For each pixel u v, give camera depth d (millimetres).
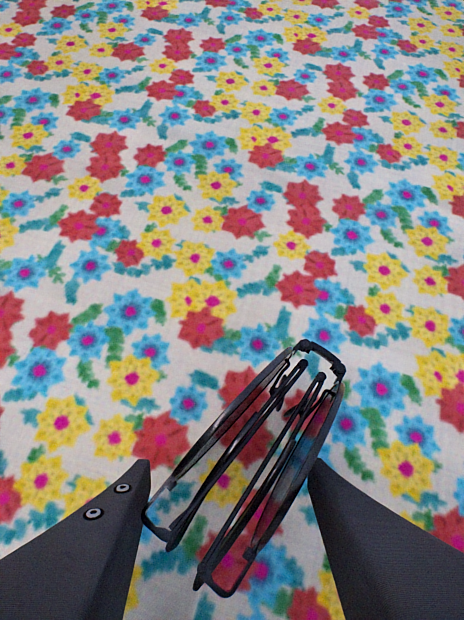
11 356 149
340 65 239
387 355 154
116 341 153
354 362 152
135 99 218
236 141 206
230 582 119
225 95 222
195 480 132
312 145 206
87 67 229
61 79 224
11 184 187
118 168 194
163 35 246
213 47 243
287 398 145
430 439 140
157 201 186
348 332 158
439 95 229
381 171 199
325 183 194
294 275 169
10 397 142
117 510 90
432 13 269
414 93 229
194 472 133
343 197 191
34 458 133
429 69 240
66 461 133
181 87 224
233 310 161
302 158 202
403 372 151
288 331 157
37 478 130
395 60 243
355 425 142
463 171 201
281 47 245
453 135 214
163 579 119
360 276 170
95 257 170
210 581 96
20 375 146
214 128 210
